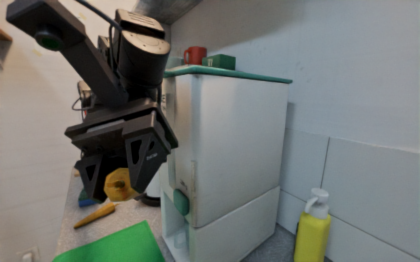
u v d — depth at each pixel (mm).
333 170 416
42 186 924
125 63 195
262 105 372
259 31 553
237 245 410
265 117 387
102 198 164
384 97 336
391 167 335
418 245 315
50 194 951
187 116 290
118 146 177
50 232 981
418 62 298
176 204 333
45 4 122
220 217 357
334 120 408
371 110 353
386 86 332
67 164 973
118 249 458
